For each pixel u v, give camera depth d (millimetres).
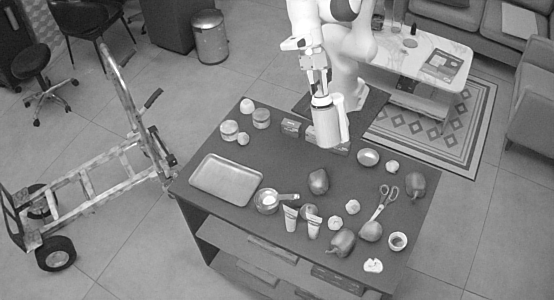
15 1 2885
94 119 2951
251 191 1568
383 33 2761
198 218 1845
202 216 1873
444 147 2675
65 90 3177
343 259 1390
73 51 3508
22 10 2926
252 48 3367
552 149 2325
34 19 3066
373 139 2736
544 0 2847
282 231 1465
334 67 1754
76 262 2240
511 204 2384
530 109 2232
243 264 2064
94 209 2239
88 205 2160
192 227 1822
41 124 2950
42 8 3098
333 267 1374
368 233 1383
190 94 3063
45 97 2984
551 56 2486
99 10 2793
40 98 3139
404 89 2801
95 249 2296
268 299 2108
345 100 1859
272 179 1603
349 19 1204
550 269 2087
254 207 1529
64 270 2204
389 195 1526
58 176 2634
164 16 3055
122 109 3000
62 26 2818
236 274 2097
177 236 2350
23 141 2849
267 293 2029
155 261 2252
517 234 2252
